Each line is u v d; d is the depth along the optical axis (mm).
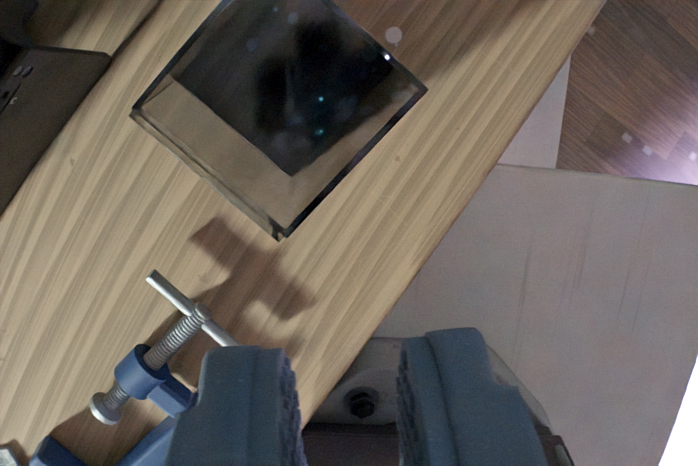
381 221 351
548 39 322
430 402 84
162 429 373
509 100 332
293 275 360
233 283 360
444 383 86
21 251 349
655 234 515
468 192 348
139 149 334
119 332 368
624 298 533
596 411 571
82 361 373
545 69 327
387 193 347
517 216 505
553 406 566
